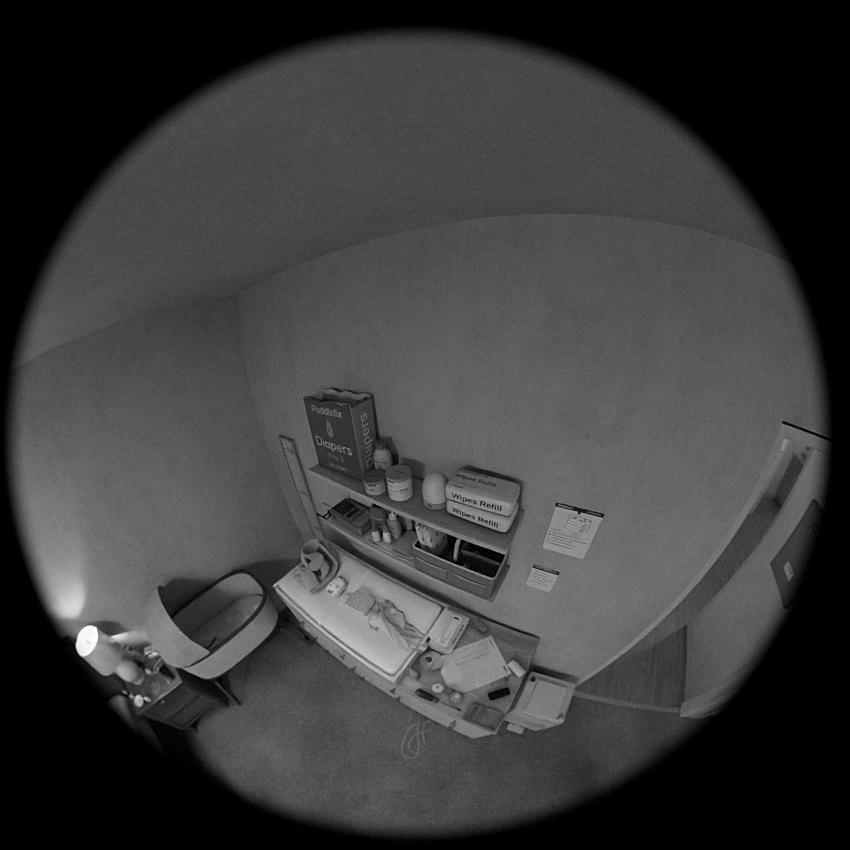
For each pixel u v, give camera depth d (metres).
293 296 0.963
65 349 0.530
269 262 0.734
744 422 0.343
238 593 1.508
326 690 1.341
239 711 1.043
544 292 0.524
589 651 0.874
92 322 0.515
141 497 0.987
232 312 1.272
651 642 1.295
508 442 0.733
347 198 0.367
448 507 0.780
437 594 1.284
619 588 0.689
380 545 1.051
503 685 0.810
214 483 1.386
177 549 1.179
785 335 0.212
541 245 0.478
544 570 0.838
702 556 0.485
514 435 0.714
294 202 0.339
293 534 1.989
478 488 0.719
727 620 0.821
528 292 0.544
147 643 0.895
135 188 0.120
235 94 0.072
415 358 0.786
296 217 0.411
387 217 0.499
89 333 0.624
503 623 1.103
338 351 0.946
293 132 0.153
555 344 0.561
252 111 0.101
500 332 0.622
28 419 0.399
